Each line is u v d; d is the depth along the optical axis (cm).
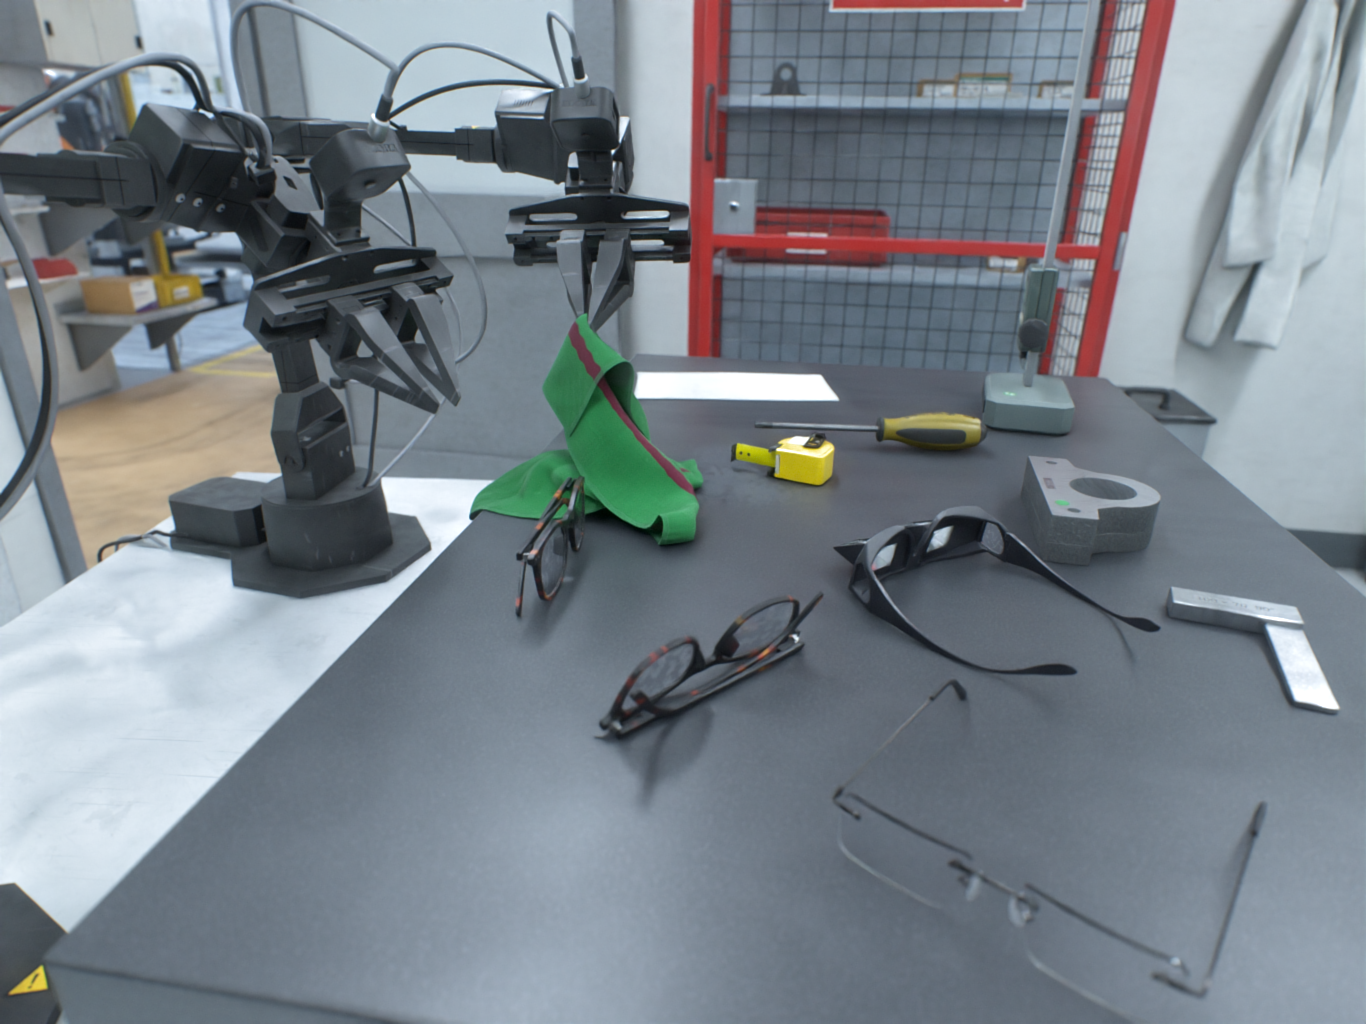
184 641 79.6
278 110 241.2
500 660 48.5
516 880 34.0
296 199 58.8
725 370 112.6
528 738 42.1
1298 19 211.4
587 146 67.0
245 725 68.3
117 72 44.0
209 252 945.4
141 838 57.1
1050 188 232.9
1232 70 217.6
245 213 57.9
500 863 34.8
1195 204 230.3
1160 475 78.3
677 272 258.9
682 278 259.4
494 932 31.7
